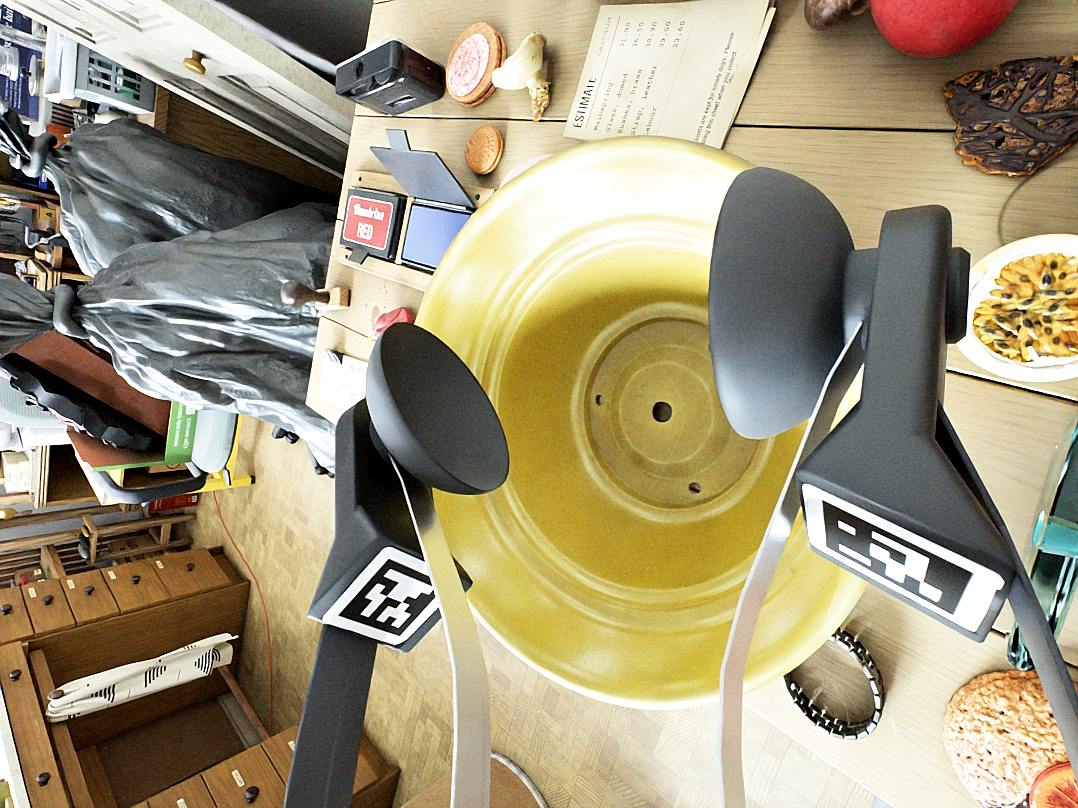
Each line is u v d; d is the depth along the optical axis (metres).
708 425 0.390
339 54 1.372
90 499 2.584
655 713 1.240
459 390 0.131
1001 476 0.297
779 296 0.066
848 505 0.057
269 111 1.121
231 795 1.609
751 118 0.381
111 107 1.366
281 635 2.379
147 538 3.057
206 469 1.713
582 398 0.459
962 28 0.274
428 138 0.601
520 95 0.516
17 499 2.525
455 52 0.555
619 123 0.446
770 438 0.361
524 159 0.513
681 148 0.276
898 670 0.327
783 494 0.065
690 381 0.398
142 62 1.094
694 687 0.277
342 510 0.099
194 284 0.806
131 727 2.355
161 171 1.052
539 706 1.457
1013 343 0.267
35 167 0.992
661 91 0.422
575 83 0.476
